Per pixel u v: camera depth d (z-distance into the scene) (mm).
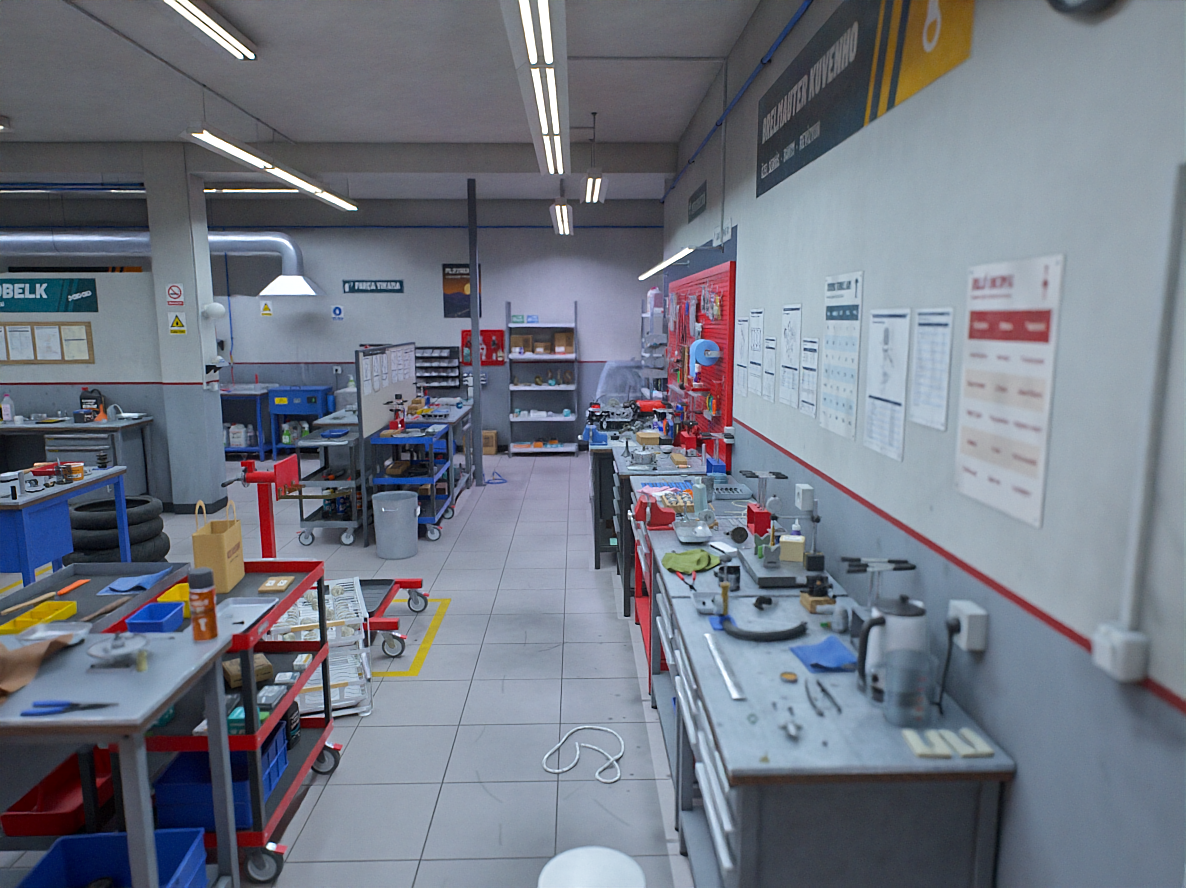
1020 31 1622
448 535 6689
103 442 6868
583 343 10633
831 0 2809
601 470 5706
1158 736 1249
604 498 5739
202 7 3867
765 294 3815
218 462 7577
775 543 3216
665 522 3499
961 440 1876
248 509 7623
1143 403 1249
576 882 1945
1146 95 1266
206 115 6036
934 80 2004
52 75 5036
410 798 3024
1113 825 1356
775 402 3638
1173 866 1220
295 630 3490
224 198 10192
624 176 7256
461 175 7181
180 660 2111
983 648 1777
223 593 2872
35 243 9666
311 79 5136
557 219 8573
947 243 1946
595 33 4321
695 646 2241
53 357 7250
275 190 9107
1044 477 1545
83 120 6177
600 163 7065
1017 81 1634
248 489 8517
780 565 2823
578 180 8936
